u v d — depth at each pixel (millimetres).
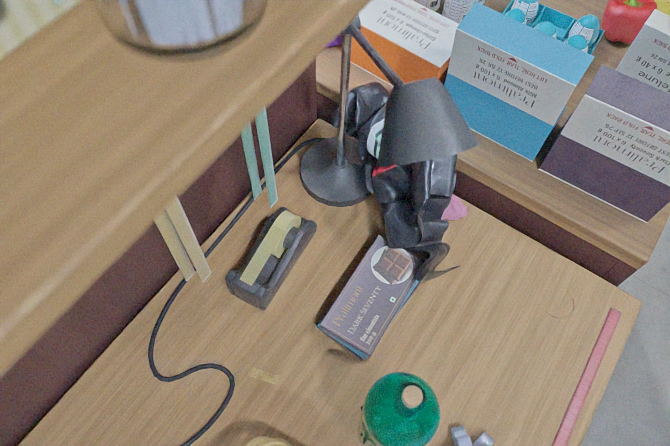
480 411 711
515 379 733
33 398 665
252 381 721
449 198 797
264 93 251
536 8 942
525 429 702
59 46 249
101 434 684
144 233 681
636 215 796
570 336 763
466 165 843
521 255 821
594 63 946
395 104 455
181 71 244
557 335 763
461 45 740
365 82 909
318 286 788
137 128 229
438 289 791
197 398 709
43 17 251
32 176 216
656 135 660
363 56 899
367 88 811
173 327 752
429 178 701
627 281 1740
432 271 728
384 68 525
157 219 580
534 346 755
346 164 854
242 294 746
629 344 1641
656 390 1578
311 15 264
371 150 772
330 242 822
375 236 829
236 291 750
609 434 1516
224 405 699
